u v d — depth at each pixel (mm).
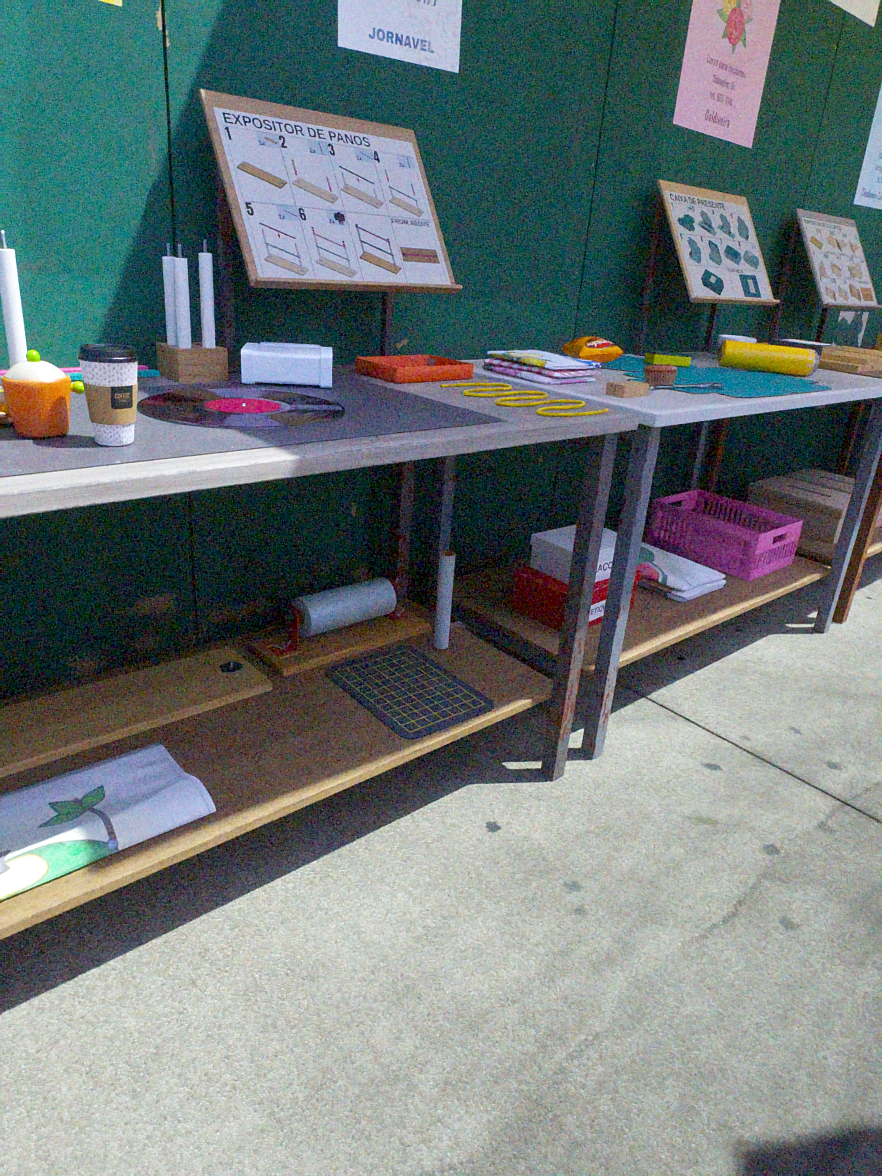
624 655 1740
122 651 1584
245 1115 960
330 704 1469
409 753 1348
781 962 1236
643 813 1553
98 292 1324
